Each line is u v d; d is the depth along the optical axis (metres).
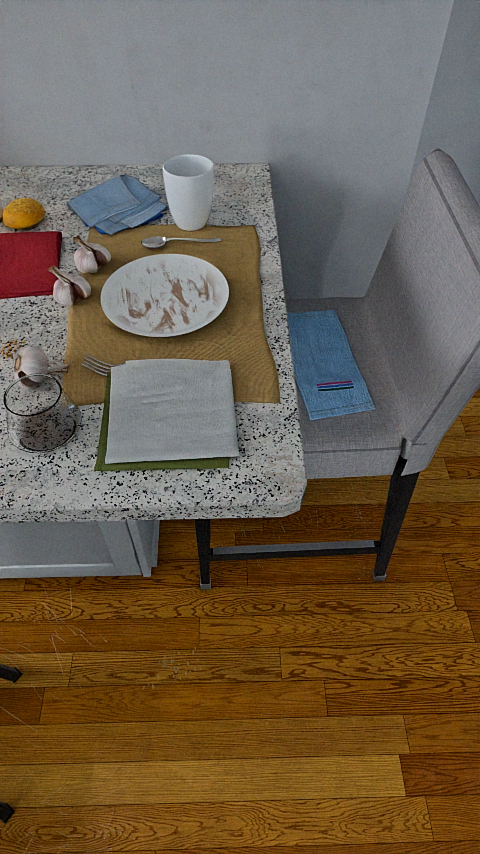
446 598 1.574
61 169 1.180
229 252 1.004
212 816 1.271
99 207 1.064
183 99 1.100
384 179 1.236
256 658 1.477
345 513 1.735
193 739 1.364
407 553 1.656
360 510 1.741
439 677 1.449
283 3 0.984
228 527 1.706
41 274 0.963
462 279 0.919
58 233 1.016
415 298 1.082
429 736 1.368
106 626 1.527
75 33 1.011
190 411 0.777
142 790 1.301
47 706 1.408
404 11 0.998
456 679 1.447
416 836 1.250
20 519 0.715
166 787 1.305
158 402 0.785
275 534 1.692
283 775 1.319
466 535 1.691
